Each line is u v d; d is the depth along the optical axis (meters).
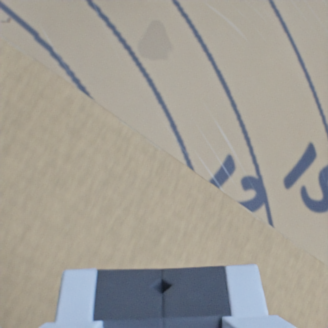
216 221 0.323
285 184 0.349
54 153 0.292
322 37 0.370
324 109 0.365
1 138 0.282
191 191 0.319
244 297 0.134
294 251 0.341
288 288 0.337
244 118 0.342
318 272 0.346
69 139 0.295
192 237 0.317
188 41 0.332
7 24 0.293
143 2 0.324
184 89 0.328
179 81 0.328
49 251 0.286
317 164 0.359
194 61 0.333
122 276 0.139
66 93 0.297
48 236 0.287
